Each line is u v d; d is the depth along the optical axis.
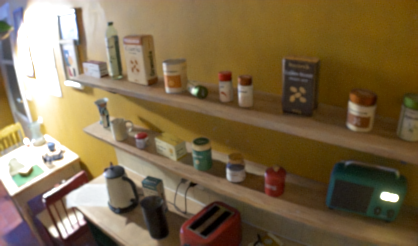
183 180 1.421
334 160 0.949
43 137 2.512
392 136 0.666
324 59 0.842
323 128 0.741
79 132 2.124
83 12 1.511
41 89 2.381
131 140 1.411
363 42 0.745
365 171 0.790
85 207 1.469
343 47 0.790
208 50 1.097
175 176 1.525
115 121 1.437
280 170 0.953
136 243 1.229
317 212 0.868
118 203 1.413
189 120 1.307
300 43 0.870
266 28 0.920
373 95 0.671
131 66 1.186
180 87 1.059
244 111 0.876
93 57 1.604
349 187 0.787
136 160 1.709
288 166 1.079
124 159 1.799
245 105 0.894
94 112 1.836
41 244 2.058
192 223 1.100
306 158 1.017
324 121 0.779
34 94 2.578
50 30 1.863
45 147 2.449
